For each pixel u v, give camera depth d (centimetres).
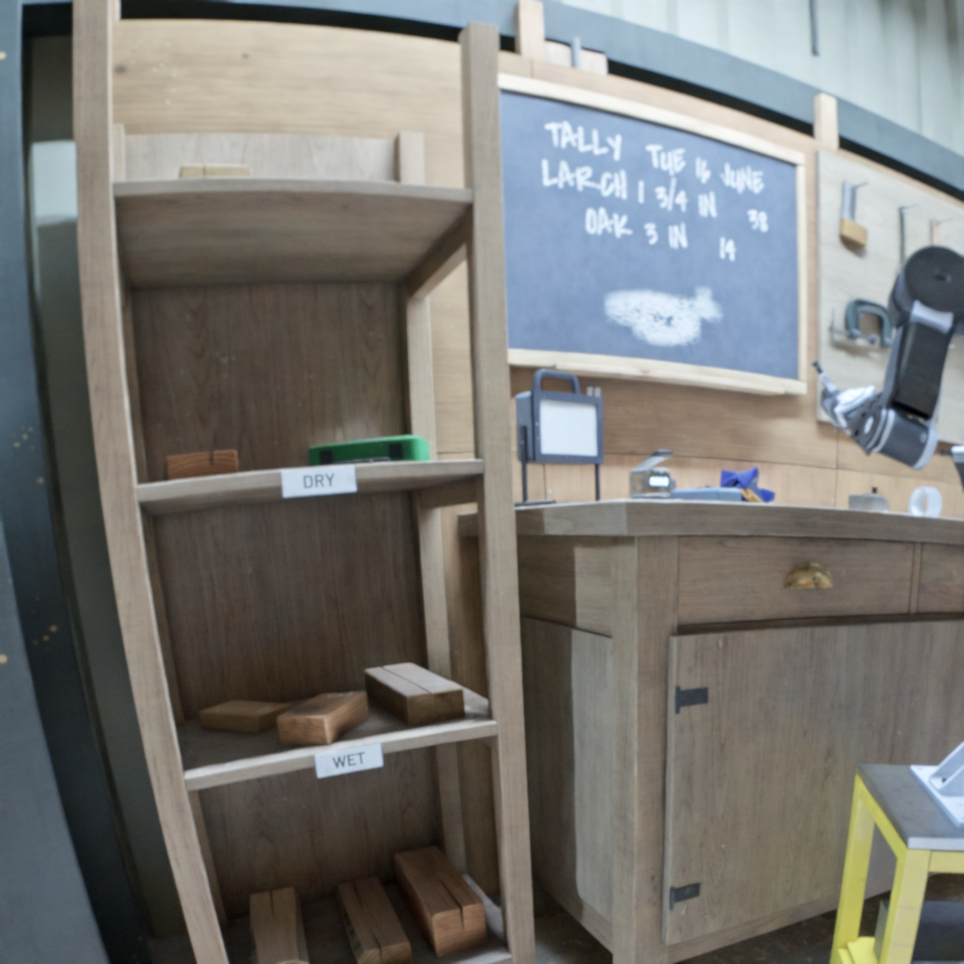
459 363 133.0
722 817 120.1
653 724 110.1
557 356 138.0
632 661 105.8
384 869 166.9
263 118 98.7
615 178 127.3
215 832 146.7
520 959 140.2
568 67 114.6
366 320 122.0
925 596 126.4
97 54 59.2
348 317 120.4
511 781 125.8
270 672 140.3
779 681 115.2
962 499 204.4
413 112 108.3
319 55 96.9
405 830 165.8
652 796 114.9
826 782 128.1
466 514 140.0
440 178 116.0
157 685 95.4
